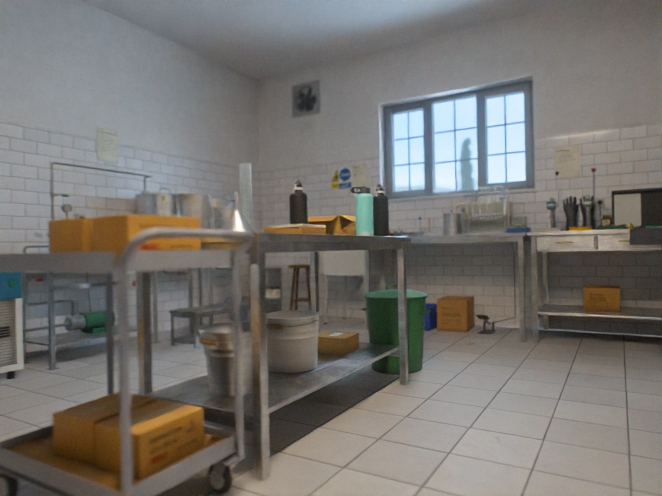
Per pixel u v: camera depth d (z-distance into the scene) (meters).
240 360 1.582
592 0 4.325
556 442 1.957
